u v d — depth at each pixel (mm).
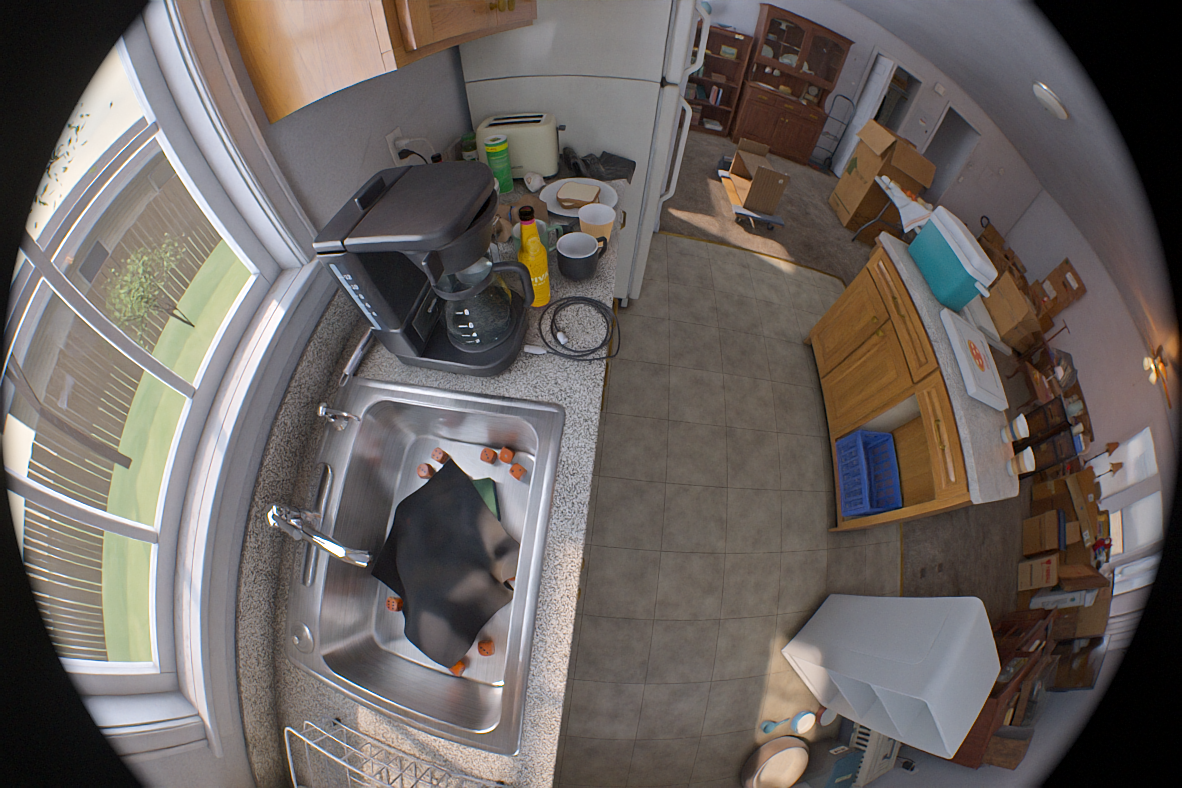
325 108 349
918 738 328
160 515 194
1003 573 1009
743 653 1090
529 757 319
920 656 441
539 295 637
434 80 636
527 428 588
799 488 1417
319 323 532
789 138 2842
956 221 661
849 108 2353
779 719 912
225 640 229
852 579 1201
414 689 404
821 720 865
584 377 606
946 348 714
